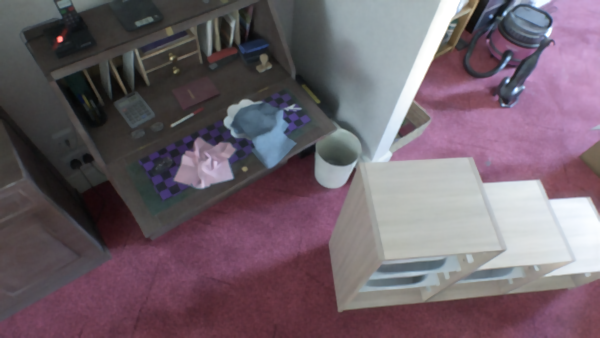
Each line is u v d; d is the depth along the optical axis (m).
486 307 1.965
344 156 2.286
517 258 1.478
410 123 2.502
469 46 2.924
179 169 1.412
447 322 1.914
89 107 1.409
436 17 1.374
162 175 1.396
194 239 2.046
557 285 1.988
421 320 1.911
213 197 1.368
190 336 1.805
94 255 1.838
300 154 2.302
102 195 2.139
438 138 2.497
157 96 1.582
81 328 1.790
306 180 2.274
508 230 1.536
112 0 1.476
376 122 1.961
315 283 1.971
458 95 2.703
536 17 2.642
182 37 1.548
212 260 1.996
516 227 1.545
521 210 1.587
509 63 2.805
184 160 1.419
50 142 1.787
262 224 2.115
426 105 2.635
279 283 1.959
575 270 1.700
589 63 2.971
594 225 1.822
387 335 1.865
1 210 1.293
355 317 1.898
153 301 1.873
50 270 1.718
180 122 1.523
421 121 2.442
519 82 2.570
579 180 2.404
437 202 1.330
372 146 2.099
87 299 1.857
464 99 2.687
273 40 1.667
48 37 1.284
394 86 1.715
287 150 1.486
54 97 1.630
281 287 1.949
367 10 1.625
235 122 1.503
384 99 1.818
